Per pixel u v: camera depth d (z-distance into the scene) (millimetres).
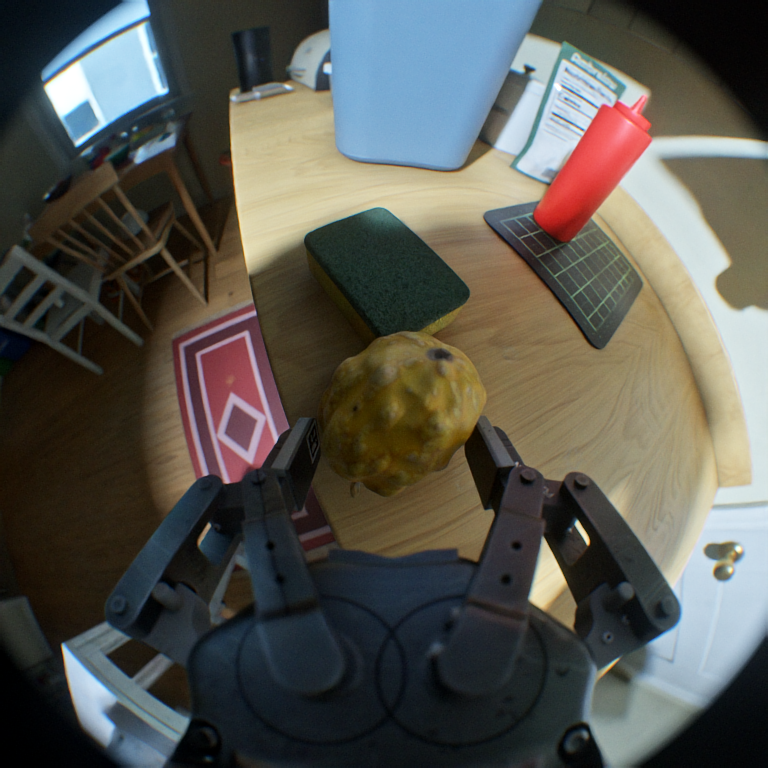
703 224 123
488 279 187
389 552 126
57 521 649
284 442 102
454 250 192
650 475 154
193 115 739
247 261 172
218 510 67
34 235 242
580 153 127
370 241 145
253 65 268
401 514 133
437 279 141
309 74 318
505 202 229
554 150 206
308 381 150
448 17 55
